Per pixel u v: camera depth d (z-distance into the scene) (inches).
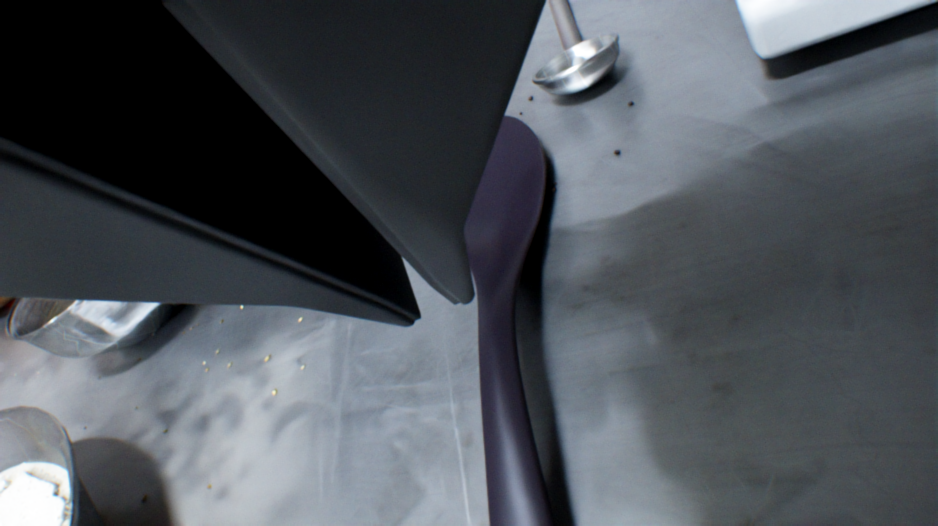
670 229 6.62
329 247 2.67
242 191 2.16
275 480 7.40
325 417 7.64
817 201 5.84
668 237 6.56
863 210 5.51
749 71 7.55
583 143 8.42
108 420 10.59
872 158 5.81
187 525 7.71
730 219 6.27
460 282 3.09
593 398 5.79
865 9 6.33
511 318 6.23
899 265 5.03
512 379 5.68
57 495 8.56
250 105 2.56
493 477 5.23
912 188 5.41
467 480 5.96
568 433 5.70
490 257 7.39
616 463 5.26
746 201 6.31
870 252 5.23
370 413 7.26
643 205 7.06
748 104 7.19
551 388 6.12
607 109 8.63
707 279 5.96
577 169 8.12
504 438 5.34
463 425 6.41
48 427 8.59
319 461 7.21
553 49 10.59
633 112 8.27
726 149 6.93
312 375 8.33
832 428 4.52
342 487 6.75
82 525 7.07
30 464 9.61
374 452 6.83
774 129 6.72
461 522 5.69
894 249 5.14
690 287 6.01
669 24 9.17
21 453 9.67
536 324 6.76
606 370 5.92
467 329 7.29
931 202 5.25
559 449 5.64
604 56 8.61
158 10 2.19
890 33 6.71
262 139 2.52
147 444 9.43
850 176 5.81
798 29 6.61
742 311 5.54
